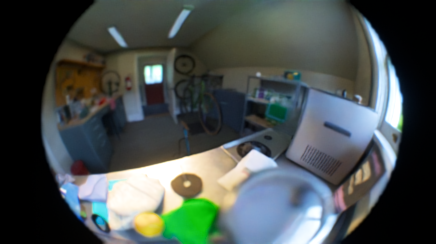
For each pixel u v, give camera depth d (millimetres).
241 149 420
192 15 993
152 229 79
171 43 2228
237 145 465
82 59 563
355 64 425
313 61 944
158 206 171
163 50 2399
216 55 2372
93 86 1231
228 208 103
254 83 2066
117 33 779
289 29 783
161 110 3616
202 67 3283
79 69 570
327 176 210
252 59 1782
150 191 191
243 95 1966
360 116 125
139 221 81
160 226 96
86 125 606
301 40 812
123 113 2231
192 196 224
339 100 180
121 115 2051
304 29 642
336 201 89
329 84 932
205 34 1780
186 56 2764
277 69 1569
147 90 4010
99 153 772
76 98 611
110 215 71
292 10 502
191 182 264
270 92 1631
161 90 4372
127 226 66
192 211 162
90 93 1135
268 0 523
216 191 247
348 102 156
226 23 1244
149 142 1773
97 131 857
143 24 918
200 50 2540
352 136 150
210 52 2384
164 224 117
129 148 1492
